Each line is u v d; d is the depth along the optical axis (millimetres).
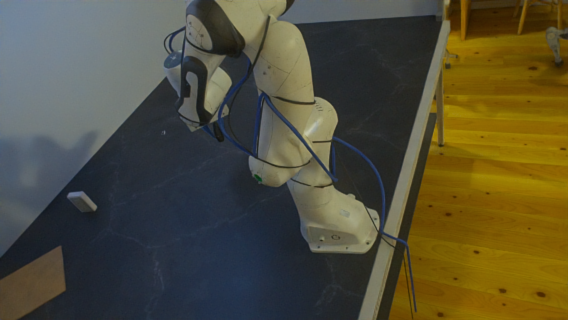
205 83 930
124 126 1857
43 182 1571
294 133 797
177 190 1442
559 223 1787
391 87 1518
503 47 2765
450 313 1650
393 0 1822
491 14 3086
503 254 1760
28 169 1515
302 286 1044
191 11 675
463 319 1620
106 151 1751
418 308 1700
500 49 2759
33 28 1483
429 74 1516
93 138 1751
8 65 1418
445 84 2660
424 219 1993
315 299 1009
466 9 2870
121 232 1370
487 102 2438
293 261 1104
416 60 1595
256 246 1174
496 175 2056
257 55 703
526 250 1744
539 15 2910
